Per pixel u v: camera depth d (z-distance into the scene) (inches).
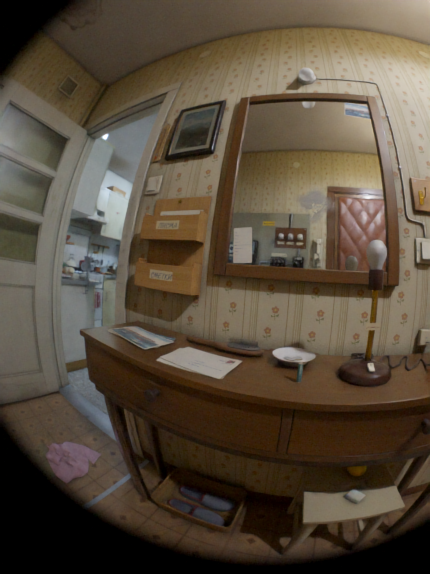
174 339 21.80
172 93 34.28
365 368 14.55
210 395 13.23
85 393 36.94
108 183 113.01
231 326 24.87
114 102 41.47
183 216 25.78
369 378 13.37
